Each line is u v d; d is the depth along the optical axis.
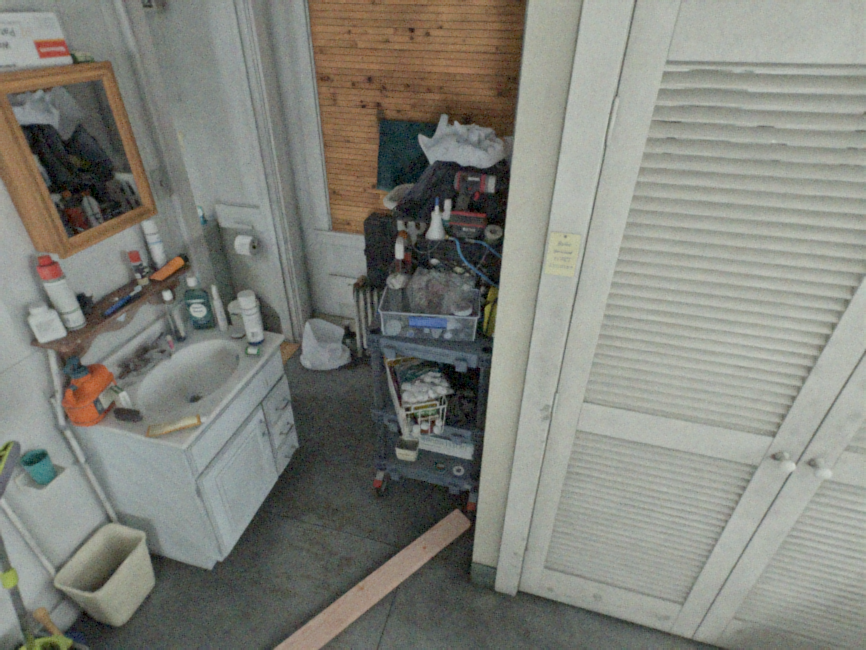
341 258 3.160
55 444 1.725
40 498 1.705
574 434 1.495
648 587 1.796
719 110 0.985
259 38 2.421
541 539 1.796
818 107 0.927
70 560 1.816
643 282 1.193
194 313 2.119
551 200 1.140
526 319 1.325
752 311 1.159
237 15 2.367
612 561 1.776
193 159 2.960
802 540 1.486
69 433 1.721
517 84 2.365
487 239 1.916
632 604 1.852
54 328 1.577
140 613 1.933
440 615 1.930
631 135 1.029
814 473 1.294
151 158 1.927
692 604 1.759
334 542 2.179
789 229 1.057
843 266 1.062
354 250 3.102
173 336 2.125
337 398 2.951
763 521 1.476
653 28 0.927
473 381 2.278
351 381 3.082
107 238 1.793
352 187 2.877
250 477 2.067
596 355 1.346
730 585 1.656
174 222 2.090
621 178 1.077
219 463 1.846
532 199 1.151
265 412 2.117
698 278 1.151
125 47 1.752
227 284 3.349
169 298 1.994
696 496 1.501
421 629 1.887
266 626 1.893
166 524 1.961
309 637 1.827
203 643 1.845
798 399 1.241
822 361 1.174
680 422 1.370
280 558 2.117
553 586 1.926
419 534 2.214
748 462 1.380
